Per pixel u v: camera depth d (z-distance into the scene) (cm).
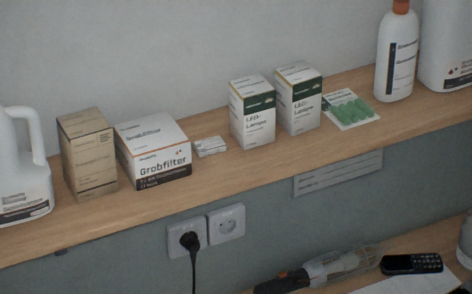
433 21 196.2
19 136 185.0
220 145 189.5
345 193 230.4
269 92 185.3
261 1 191.8
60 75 181.7
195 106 198.6
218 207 215.8
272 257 231.5
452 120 198.3
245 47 196.0
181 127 196.3
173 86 193.7
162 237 213.6
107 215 177.2
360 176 229.5
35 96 181.9
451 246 243.0
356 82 207.1
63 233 173.8
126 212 177.7
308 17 198.7
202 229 215.3
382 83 198.7
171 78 192.5
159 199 180.2
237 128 190.4
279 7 194.4
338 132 194.4
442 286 232.8
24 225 175.5
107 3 177.9
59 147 190.0
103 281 213.1
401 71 197.4
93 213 177.6
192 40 189.9
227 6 189.1
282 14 195.6
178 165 182.7
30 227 175.1
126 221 176.4
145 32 184.5
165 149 179.5
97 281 212.4
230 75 198.1
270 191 219.9
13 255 169.9
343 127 195.5
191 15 186.8
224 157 189.0
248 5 191.0
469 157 242.2
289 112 191.0
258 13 193.0
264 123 188.9
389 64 195.8
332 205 230.7
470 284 231.2
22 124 183.9
